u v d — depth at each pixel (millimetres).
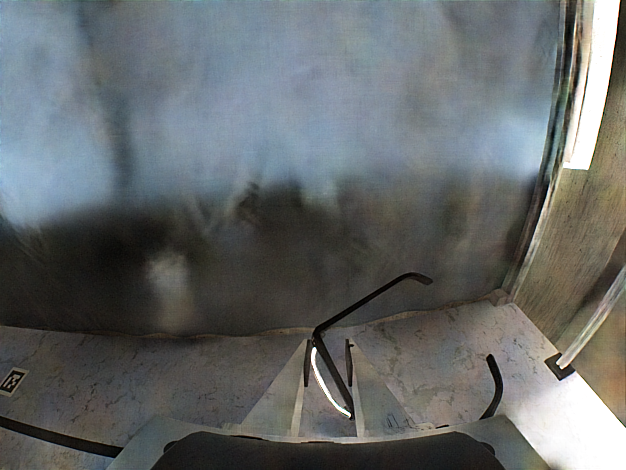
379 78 346
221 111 353
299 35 311
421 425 67
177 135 363
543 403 321
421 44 322
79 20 240
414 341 528
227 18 285
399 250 510
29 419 305
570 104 326
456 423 342
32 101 281
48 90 276
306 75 342
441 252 522
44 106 288
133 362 489
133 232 427
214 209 428
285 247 485
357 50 325
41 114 294
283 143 392
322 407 412
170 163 385
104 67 282
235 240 461
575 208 558
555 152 376
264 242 478
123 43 274
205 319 557
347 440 51
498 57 330
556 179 403
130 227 422
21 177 342
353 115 376
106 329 568
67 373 429
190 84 327
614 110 404
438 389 411
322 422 384
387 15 296
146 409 389
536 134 402
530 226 485
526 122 385
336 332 577
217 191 413
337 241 481
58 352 479
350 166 416
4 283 458
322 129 383
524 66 331
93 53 269
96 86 296
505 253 557
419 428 66
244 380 469
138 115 337
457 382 415
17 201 360
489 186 464
